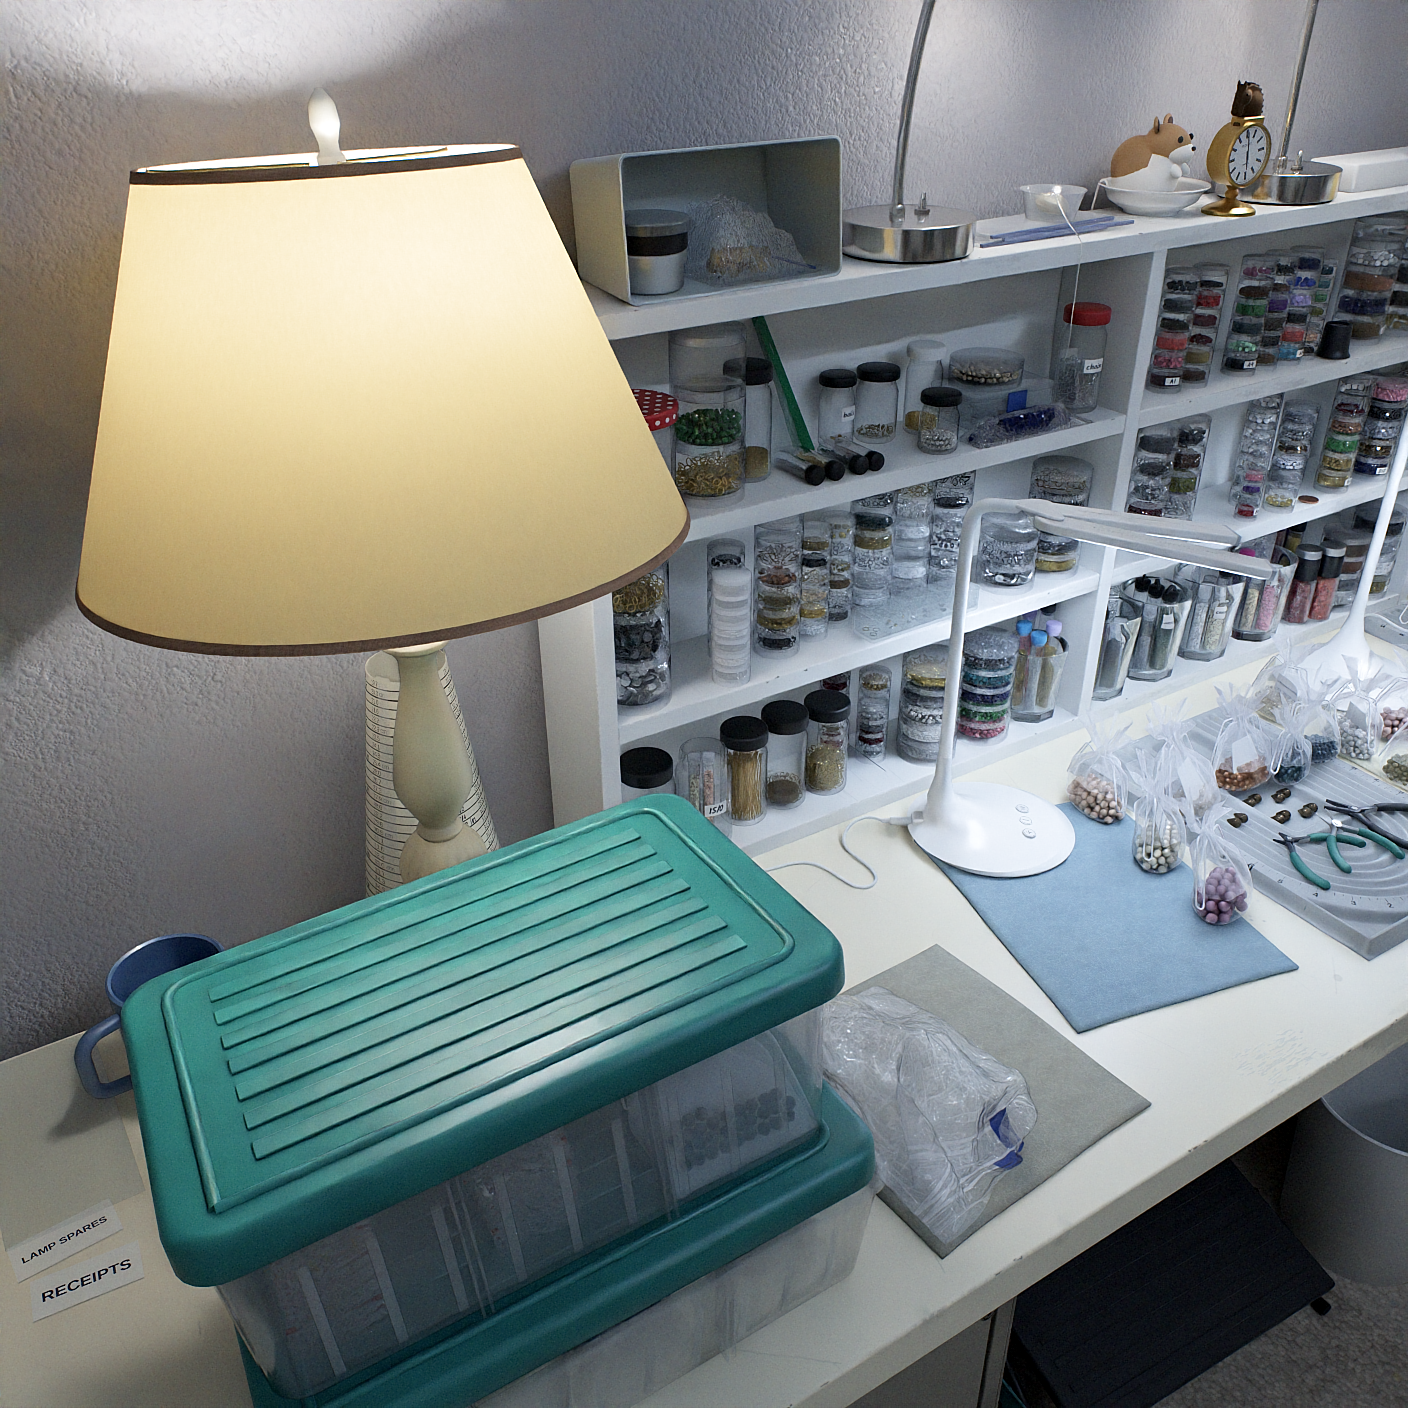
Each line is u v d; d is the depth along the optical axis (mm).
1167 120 1178
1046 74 1149
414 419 625
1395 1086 1709
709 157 984
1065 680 1383
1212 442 1474
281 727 1020
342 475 620
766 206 1025
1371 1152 1537
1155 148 1167
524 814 1191
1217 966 1066
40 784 937
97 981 1030
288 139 843
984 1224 854
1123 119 1220
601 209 898
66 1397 757
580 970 689
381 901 770
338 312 614
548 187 949
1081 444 1273
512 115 913
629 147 969
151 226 634
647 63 949
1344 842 1190
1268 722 1407
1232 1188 1638
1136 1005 1027
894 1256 834
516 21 887
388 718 962
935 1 972
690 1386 760
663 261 907
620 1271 680
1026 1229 851
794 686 1134
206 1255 554
